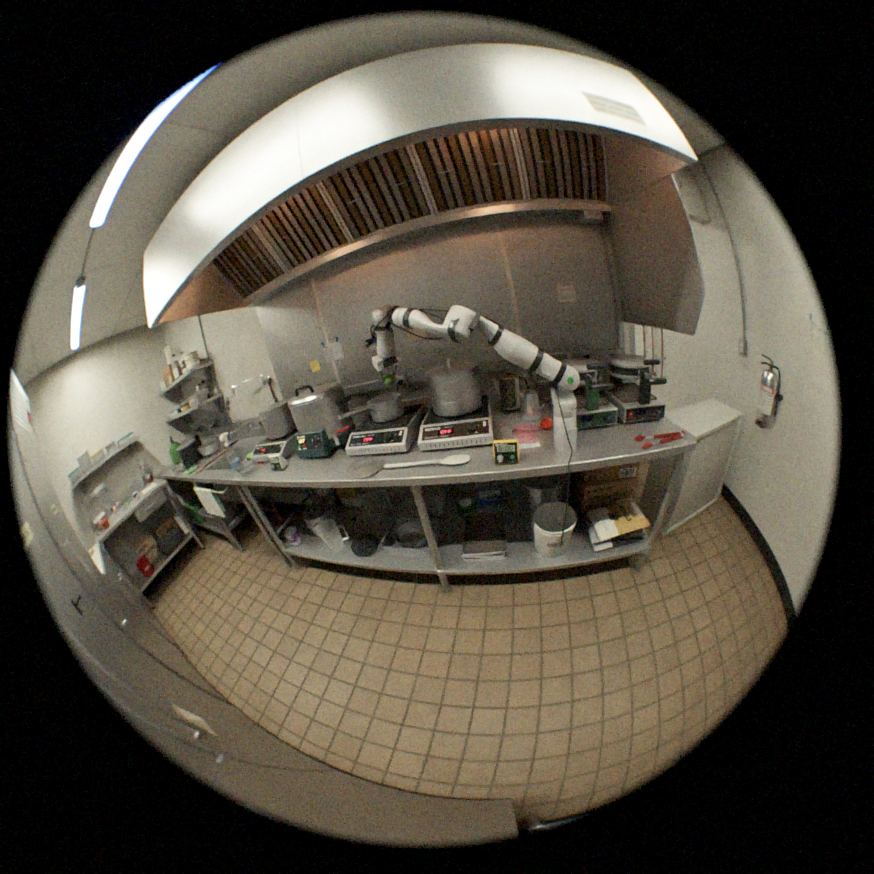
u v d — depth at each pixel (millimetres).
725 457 958
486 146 683
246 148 365
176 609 1189
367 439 1273
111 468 1293
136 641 283
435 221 1088
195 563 1796
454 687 820
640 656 598
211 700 388
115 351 1323
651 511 1315
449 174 849
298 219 1042
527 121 281
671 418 1102
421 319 825
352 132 356
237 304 1442
